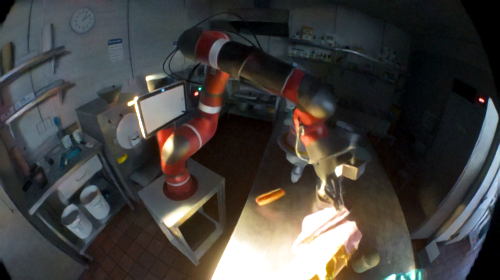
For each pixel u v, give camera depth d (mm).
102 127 959
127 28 1351
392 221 512
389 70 2131
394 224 494
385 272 315
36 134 656
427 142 1234
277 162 917
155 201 752
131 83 1733
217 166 2185
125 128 1153
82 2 626
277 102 2812
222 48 351
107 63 1304
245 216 619
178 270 1029
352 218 578
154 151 1623
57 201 905
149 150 1545
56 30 529
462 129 418
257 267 440
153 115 537
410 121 1898
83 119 1045
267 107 3322
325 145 406
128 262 974
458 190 435
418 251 778
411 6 648
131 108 1206
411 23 1050
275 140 1117
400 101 2251
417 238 905
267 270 429
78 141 960
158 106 547
